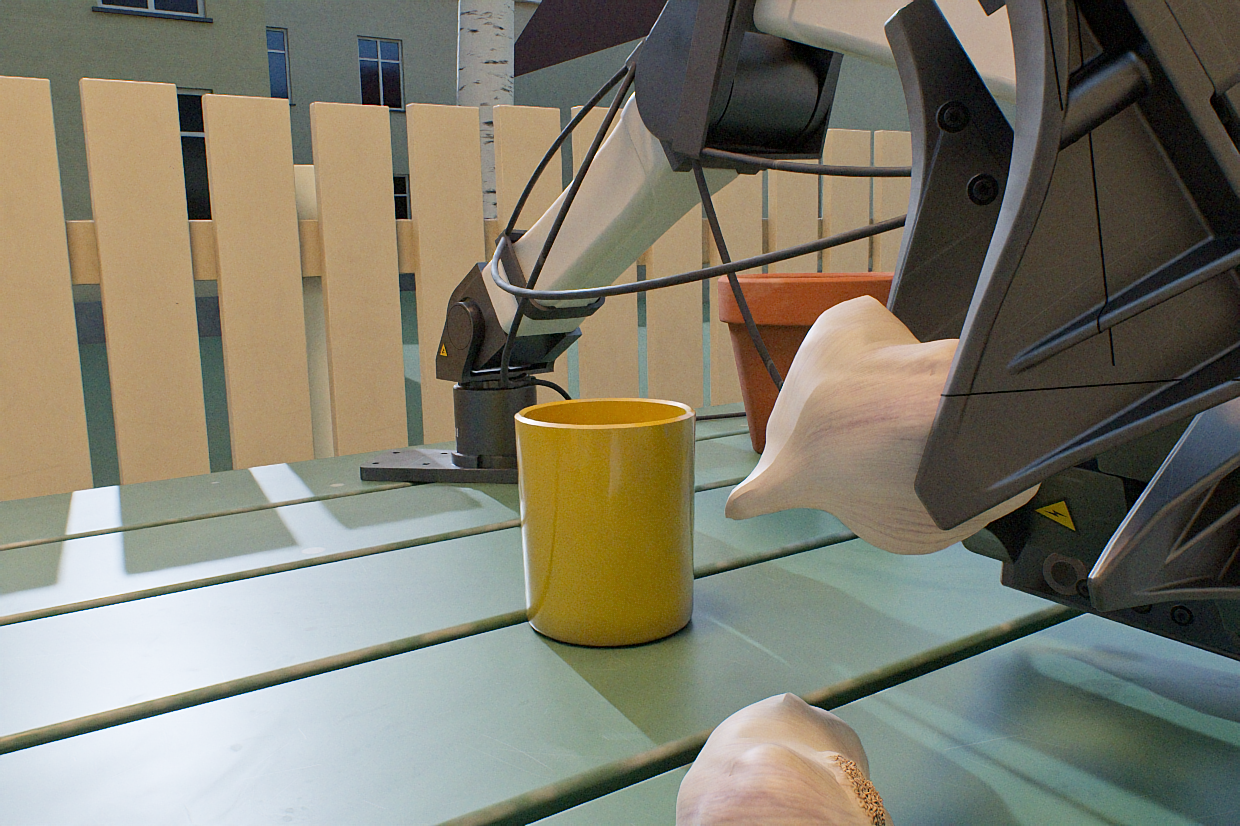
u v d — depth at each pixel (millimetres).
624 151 587
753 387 804
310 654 433
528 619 456
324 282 1270
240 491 737
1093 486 348
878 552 557
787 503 242
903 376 226
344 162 1256
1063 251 203
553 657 424
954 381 210
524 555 452
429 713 375
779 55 532
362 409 1308
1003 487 214
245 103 1183
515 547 582
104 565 566
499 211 1396
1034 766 327
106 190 1113
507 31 4147
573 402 485
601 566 424
